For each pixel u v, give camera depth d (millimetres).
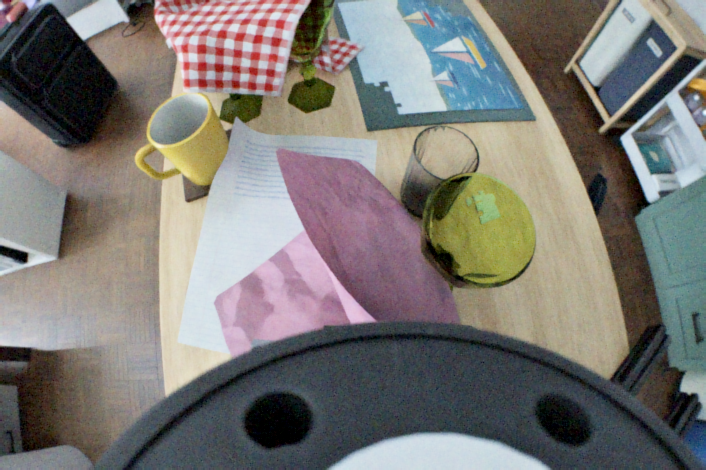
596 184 1057
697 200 640
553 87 1198
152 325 1141
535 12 1339
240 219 377
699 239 657
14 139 1576
